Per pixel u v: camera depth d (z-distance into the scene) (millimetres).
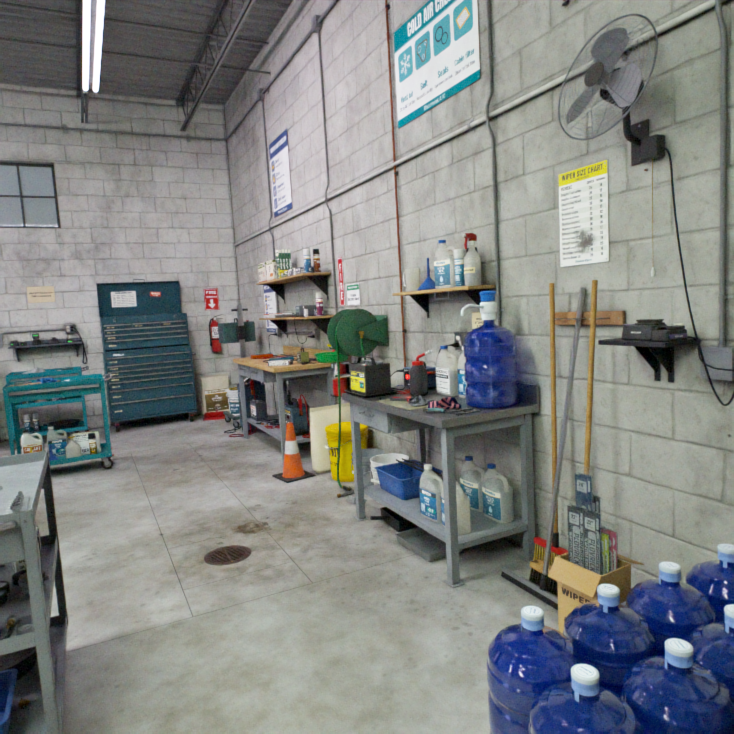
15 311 7073
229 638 2479
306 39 5211
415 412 2924
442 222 3582
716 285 2087
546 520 3005
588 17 2465
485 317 2947
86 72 4809
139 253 7653
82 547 3581
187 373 7496
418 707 1988
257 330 7603
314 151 5289
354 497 4074
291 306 6288
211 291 8097
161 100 7649
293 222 5971
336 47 4672
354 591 2824
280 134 6045
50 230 7180
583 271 2624
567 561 2112
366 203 4470
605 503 2641
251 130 6970
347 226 4818
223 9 5484
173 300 7837
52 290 7230
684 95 2122
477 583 2831
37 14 5423
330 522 3753
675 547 2339
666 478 2345
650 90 2242
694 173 2117
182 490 4636
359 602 2717
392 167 4029
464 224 3384
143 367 7253
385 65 4010
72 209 7272
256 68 6565
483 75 3105
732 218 2011
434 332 3787
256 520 3869
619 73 2072
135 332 7212
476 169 3235
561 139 2663
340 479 4614
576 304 2681
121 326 7135
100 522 4009
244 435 6411
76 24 5599
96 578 3136
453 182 3440
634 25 2275
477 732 1857
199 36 6067
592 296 2472
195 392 8097
